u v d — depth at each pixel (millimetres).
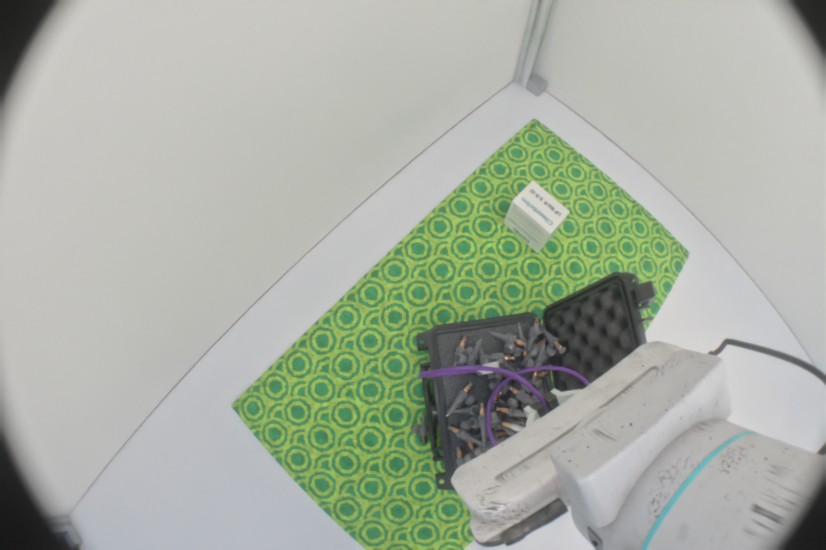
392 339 563
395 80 467
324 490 488
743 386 536
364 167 565
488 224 623
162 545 435
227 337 561
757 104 392
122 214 278
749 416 516
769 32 298
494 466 263
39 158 173
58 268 240
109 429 433
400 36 408
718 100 448
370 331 566
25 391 252
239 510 473
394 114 523
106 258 288
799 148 368
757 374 541
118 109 213
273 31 280
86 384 346
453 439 452
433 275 595
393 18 376
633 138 647
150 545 432
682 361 177
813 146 343
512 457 263
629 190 657
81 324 298
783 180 427
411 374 547
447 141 680
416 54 456
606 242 617
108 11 152
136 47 191
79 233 245
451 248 609
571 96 690
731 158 496
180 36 215
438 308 578
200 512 465
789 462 90
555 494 219
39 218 198
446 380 476
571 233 621
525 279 594
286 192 463
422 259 603
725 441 127
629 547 129
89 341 320
